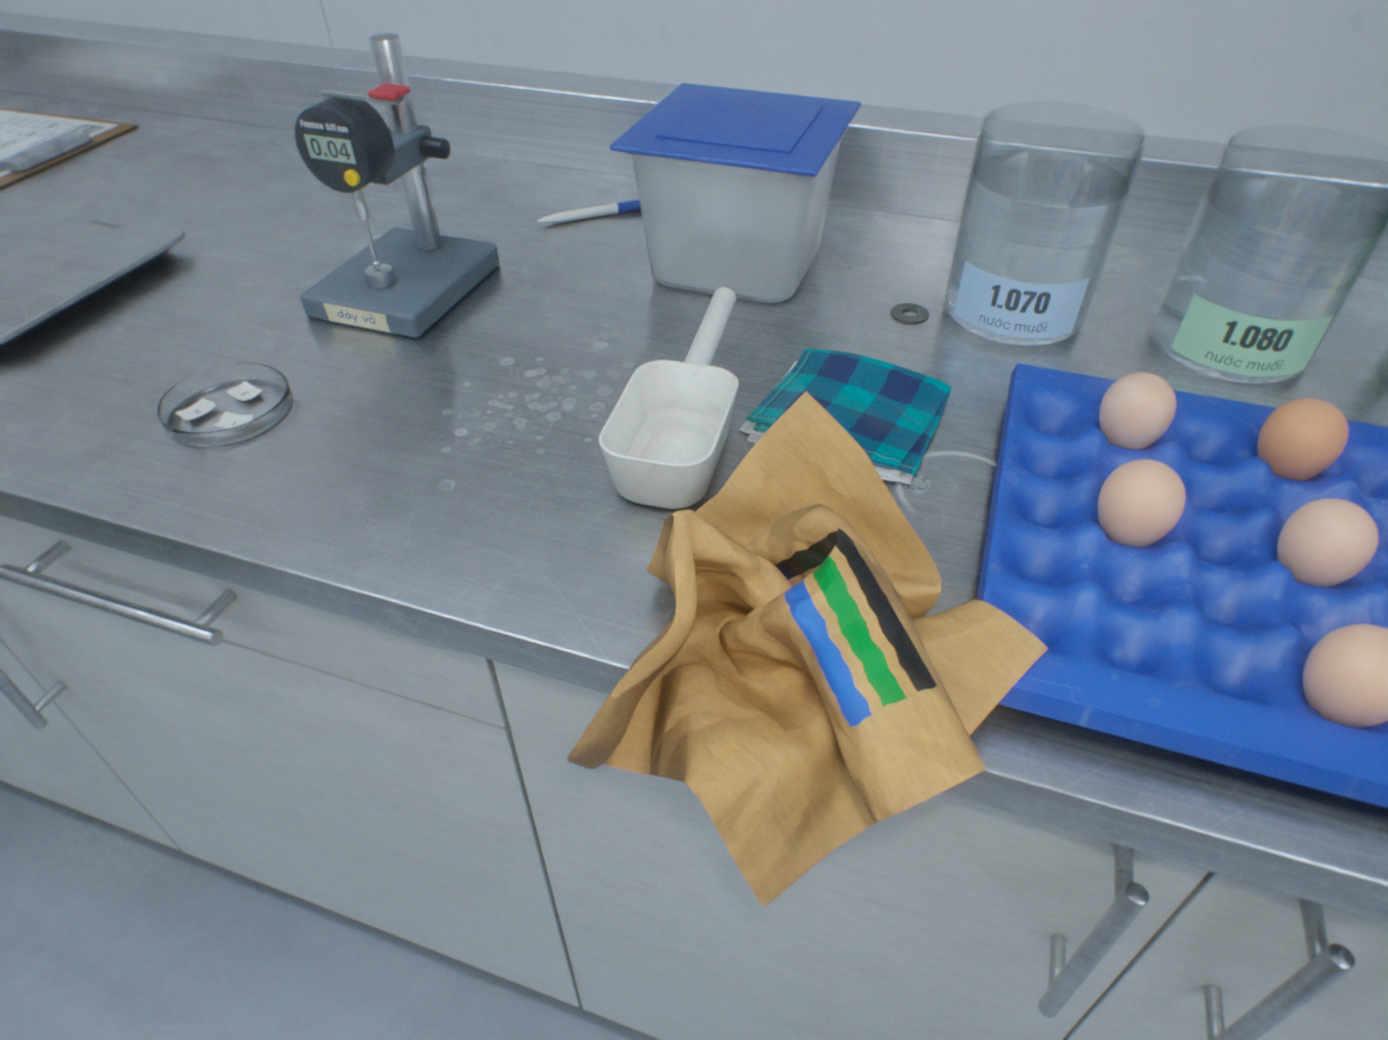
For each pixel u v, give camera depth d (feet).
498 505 1.831
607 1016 3.356
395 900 3.292
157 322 2.384
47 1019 3.837
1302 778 1.291
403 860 2.965
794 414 1.600
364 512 1.816
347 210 2.917
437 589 1.656
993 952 2.014
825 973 2.408
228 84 3.437
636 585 1.662
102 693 2.880
